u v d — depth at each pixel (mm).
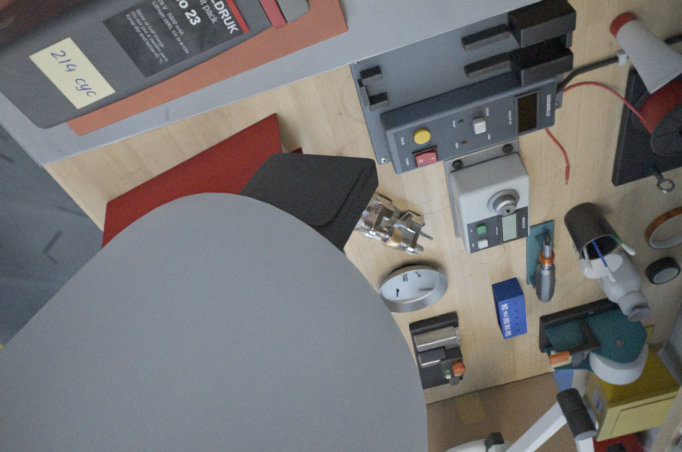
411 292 877
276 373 58
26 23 298
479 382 1185
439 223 781
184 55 308
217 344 56
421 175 707
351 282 71
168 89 391
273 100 590
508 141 682
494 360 1121
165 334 55
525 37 524
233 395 54
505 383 1210
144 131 424
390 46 405
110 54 302
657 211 844
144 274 60
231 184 570
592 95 656
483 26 548
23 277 1844
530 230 817
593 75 635
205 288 59
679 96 622
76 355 53
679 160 742
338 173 95
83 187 633
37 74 304
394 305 887
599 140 713
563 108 664
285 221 70
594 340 979
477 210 696
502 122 602
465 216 701
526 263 883
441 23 398
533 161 721
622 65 631
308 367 60
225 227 66
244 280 61
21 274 1832
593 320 1011
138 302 57
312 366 61
